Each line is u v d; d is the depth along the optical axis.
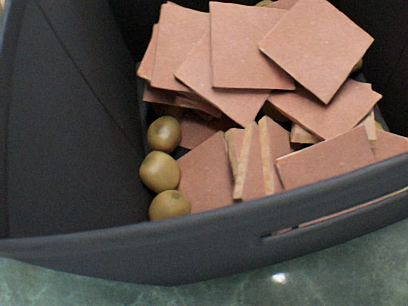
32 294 0.328
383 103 0.490
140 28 0.484
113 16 0.450
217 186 0.398
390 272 0.383
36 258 0.116
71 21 0.278
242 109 0.408
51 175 0.180
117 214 0.276
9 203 0.125
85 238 0.105
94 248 0.111
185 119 0.481
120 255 0.135
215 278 0.375
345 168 0.375
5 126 0.141
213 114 0.428
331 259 0.394
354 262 0.391
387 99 0.476
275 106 0.427
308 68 0.416
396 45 0.423
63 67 0.242
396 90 0.447
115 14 0.449
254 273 0.382
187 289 0.365
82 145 0.245
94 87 0.310
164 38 0.402
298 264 0.390
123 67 0.452
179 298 0.358
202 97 0.415
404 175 0.148
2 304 0.307
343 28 0.435
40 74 0.198
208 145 0.421
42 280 0.343
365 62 0.521
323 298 0.366
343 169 0.374
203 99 0.415
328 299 0.365
